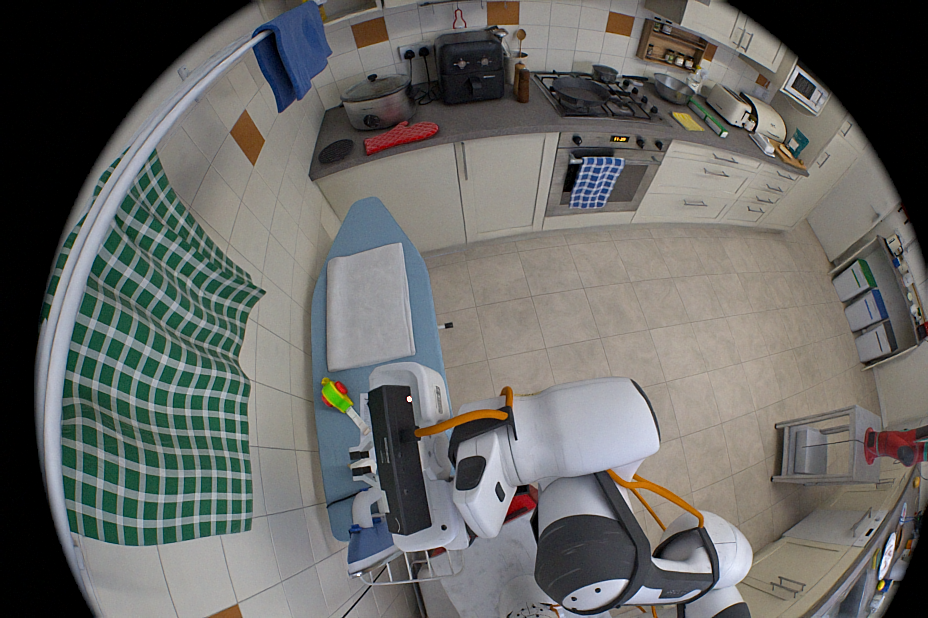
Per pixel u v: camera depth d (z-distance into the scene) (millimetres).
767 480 1515
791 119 882
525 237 1862
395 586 1126
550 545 237
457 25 791
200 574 318
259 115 564
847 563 651
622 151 1159
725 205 1551
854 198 1174
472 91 921
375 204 936
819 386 1630
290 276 832
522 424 263
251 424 577
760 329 1735
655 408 1642
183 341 253
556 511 267
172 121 75
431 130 948
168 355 218
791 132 961
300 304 885
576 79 962
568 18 761
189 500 217
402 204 1319
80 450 92
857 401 1581
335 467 755
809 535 1116
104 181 81
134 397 182
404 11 655
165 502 184
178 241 221
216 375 292
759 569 1145
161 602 211
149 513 161
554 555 227
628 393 249
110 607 105
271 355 698
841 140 583
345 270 870
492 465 249
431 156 1086
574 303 1785
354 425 777
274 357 711
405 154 1044
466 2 659
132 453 157
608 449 245
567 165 1241
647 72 1056
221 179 470
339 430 775
